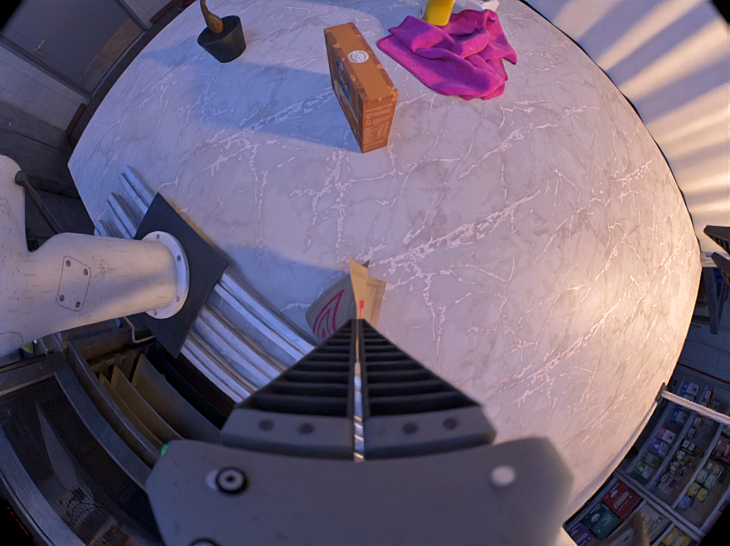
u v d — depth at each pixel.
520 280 0.347
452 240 0.345
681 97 0.175
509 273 0.347
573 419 0.353
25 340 0.060
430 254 0.344
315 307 0.314
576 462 0.356
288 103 0.338
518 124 0.347
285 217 0.339
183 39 0.330
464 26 0.328
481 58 0.326
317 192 0.340
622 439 0.361
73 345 0.442
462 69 0.317
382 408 0.081
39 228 0.528
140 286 0.216
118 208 0.301
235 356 0.308
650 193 0.359
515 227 0.347
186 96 0.333
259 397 0.079
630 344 0.357
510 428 0.349
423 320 0.344
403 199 0.343
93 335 0.602
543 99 0.349
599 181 0.352
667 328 0.363
